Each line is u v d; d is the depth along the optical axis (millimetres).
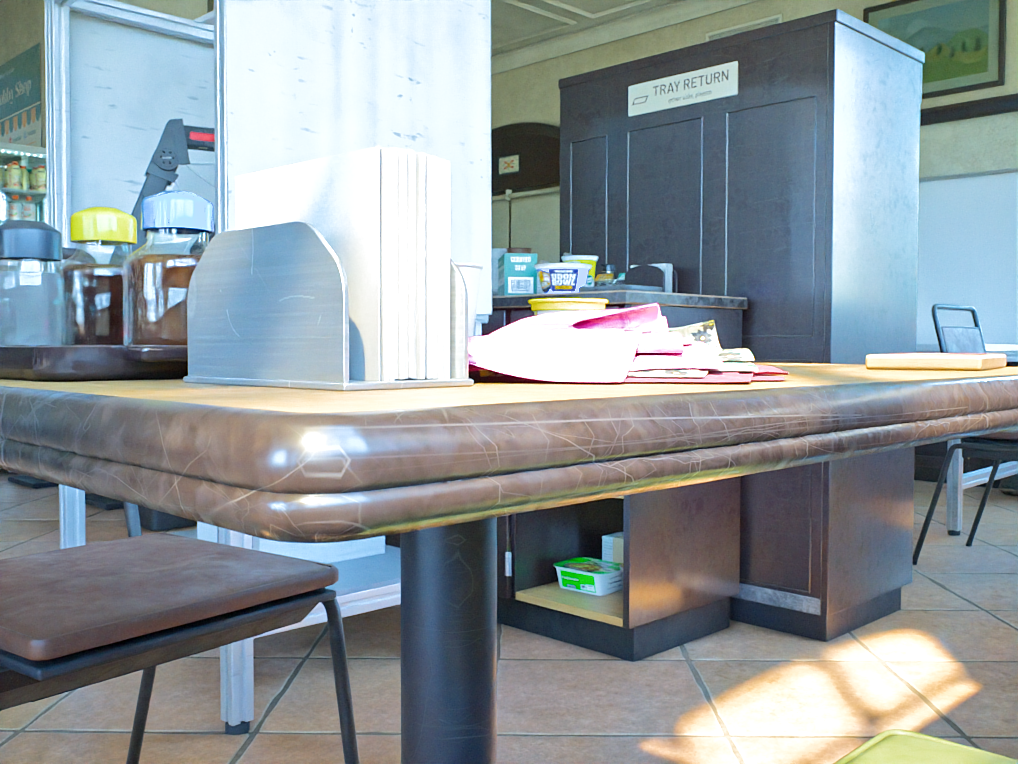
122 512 4327
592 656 2340
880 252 2582
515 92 8369
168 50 2614
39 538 3743
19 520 4124
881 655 2349
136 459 293
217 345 430
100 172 2494
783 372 482
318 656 2335
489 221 2260
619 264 2866
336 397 325
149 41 2574
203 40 2657
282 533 244
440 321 411
